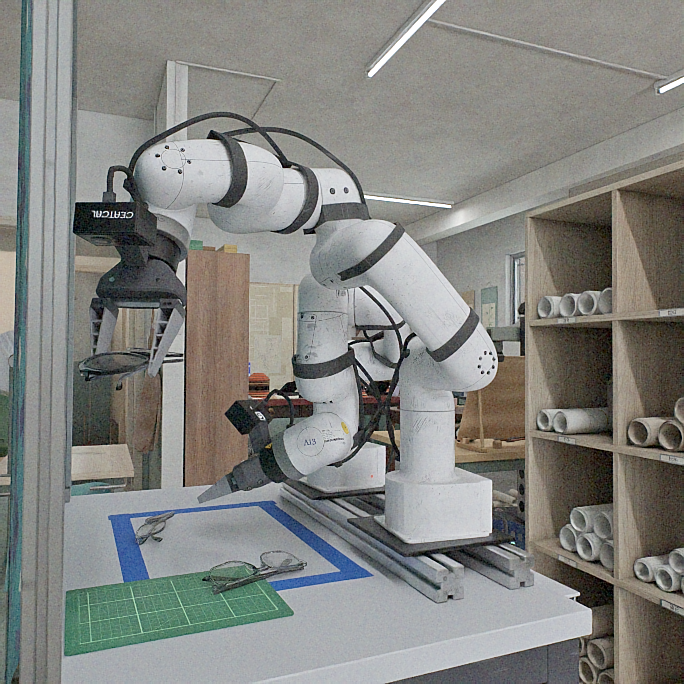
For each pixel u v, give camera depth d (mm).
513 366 2035
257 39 3376
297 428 898
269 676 557
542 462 1594
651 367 1352
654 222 1365
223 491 927
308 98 4144
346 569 838
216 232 7798
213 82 3910
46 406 489
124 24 3232
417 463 853
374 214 7507
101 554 896
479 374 771
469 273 8206
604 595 1663
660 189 1325
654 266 1362
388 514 866
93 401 7209
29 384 478
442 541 818
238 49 3488
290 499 1220
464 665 649
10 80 3899
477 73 3765
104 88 4008
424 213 7439
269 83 3920
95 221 585
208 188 665
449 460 859
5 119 4179
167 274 653
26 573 474
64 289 490
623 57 3553
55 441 485
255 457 920
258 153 700
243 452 3762
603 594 1662
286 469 894
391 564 828
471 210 6667
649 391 1348
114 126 4443
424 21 3053
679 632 1367
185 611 692
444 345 745
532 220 1599
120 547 929
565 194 5580
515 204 5958
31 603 475
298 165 772
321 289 898
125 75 3820
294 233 8190
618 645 1302
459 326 749
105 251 7295
